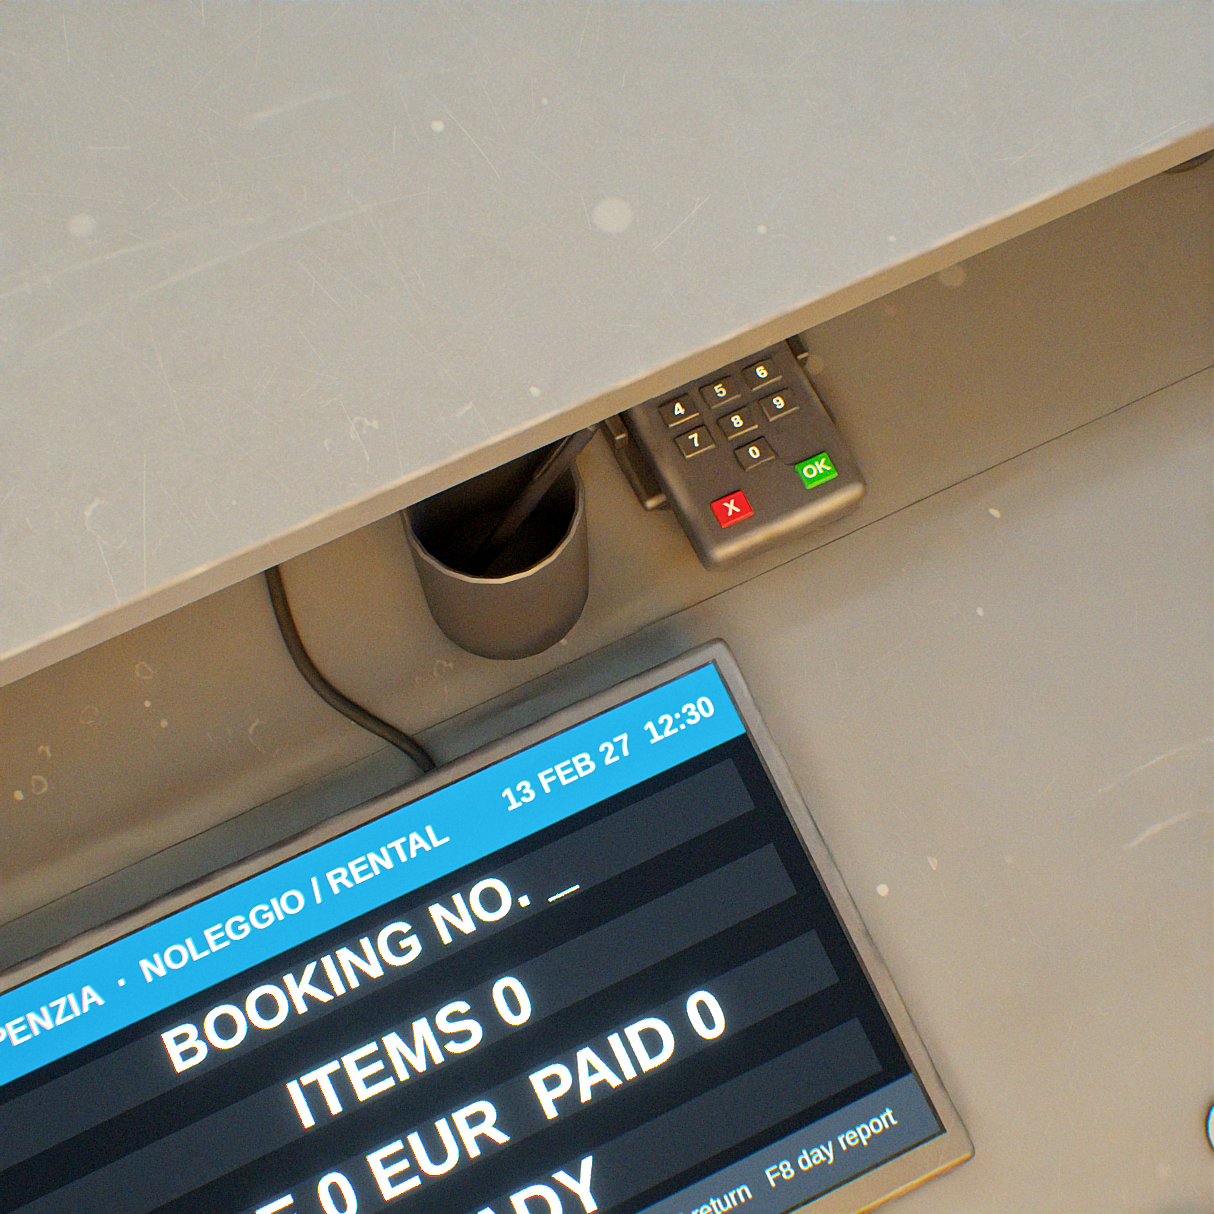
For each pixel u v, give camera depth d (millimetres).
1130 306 815
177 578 522
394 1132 671
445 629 757
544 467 686
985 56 576
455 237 557
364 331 547
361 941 683
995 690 757
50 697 761
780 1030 686
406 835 692
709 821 699
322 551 781
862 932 696
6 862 738
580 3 585
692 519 747
